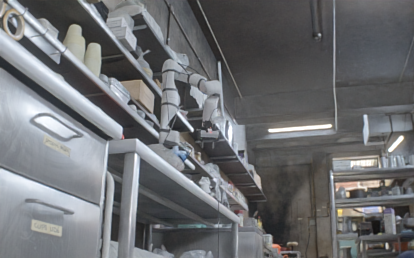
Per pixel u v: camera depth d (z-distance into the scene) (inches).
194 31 184.52
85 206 39.19
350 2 172.49
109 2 103.88
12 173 29.43
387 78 237.58
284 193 330.84
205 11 183.34
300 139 296.94
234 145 205.21
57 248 33.99
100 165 42.80
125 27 76.30
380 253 130.58
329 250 301.02
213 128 84.66
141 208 98.21
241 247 108.13
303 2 174.60
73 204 37.18
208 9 181.88
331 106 249.09
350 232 153.99
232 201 195.41
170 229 115.21
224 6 179.52
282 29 195.04
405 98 237.32
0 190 27.92
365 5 173.67
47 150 34.01
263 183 338.63
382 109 243.58
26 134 31.41
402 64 220.84
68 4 64.29
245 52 216.39
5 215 28.15
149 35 98.46
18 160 30.21
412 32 190.53
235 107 267.05
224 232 110.84
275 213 327.24
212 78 212.25
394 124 247.46
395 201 159.13
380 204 169.34
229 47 212.10
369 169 158.96
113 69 85.45
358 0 170.75
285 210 325.83
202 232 112.55
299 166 335.05
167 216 109.48
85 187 39.52
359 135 286.27
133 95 84.41
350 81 243.45
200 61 187.77
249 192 269.53
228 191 174.13
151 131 88.83
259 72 236.88
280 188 333.19
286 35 199.81
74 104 36.46
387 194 156.42
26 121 31.52
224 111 235.27
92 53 68.43
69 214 35.38
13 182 29.41
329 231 305.96
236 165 207.37
